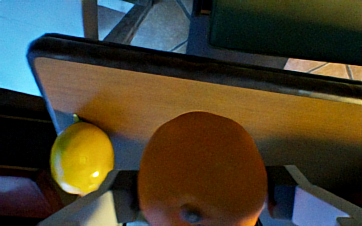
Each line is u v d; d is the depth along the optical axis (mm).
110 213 90
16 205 1026
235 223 76
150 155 84
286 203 89
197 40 882
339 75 986
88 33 293
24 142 1028
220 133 81
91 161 204
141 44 932
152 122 236
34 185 902
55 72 199
